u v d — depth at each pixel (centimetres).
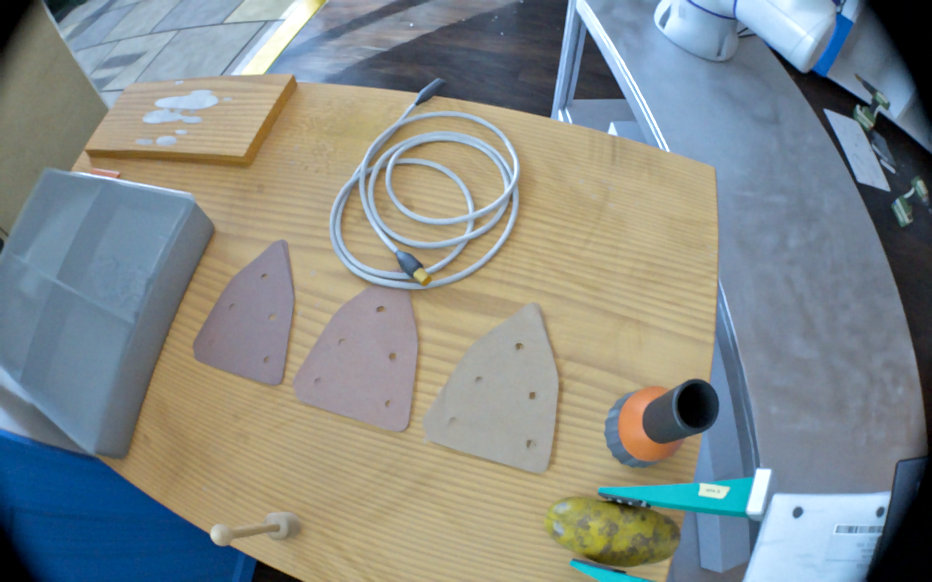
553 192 39.6
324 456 31.7
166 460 31.4
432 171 41.0
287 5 179.8
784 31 53.7
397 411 32.7
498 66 151.2
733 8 61.2
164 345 35.5
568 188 39.8
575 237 37.8
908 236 119.1
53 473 30.8
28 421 33.0
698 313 34.7
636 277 36.2
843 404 48.0
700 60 75.9
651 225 38.0
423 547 28.9
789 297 55.3
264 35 170.1
